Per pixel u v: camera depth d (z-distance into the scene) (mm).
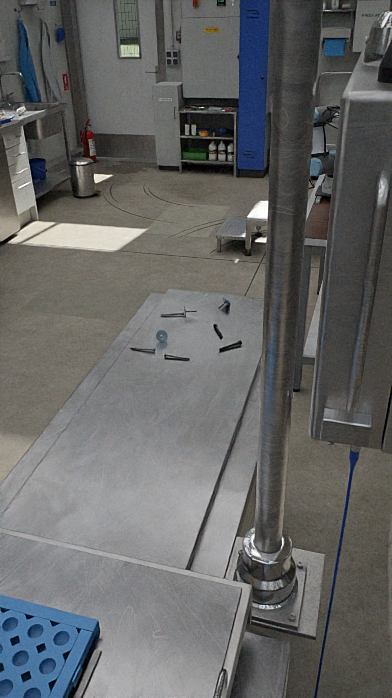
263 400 842
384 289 740
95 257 4714
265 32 5822
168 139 6826
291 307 753
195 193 6178
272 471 899
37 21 6339
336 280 752
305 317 2802
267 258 732
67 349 3478
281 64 610
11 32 5920
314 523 2281
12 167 5060
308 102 626
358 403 777
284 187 671
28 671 807
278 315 758
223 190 6245
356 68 844
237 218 4986
